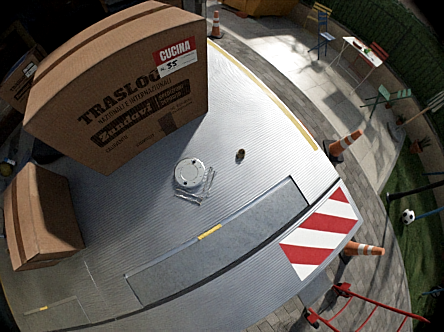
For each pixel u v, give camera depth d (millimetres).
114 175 495
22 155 513
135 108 356
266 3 2062
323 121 1631
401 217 1240
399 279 984
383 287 991
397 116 1713
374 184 1403
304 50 2151
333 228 452
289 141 548
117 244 427
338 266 1139
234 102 594
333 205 477
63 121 232
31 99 182
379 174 1446
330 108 1710
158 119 445
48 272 360
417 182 1430
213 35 2108
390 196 1294
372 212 1298
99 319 331
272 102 602
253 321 362
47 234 276
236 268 419
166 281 402
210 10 2622
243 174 506
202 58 344
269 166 516
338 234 445
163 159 516
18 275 316
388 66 1492
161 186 489
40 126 194
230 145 535
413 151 1532
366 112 1766
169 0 646
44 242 253
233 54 1954
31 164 304
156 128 475
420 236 1122
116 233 437
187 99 450
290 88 1769
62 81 188
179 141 537
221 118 568
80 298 349
